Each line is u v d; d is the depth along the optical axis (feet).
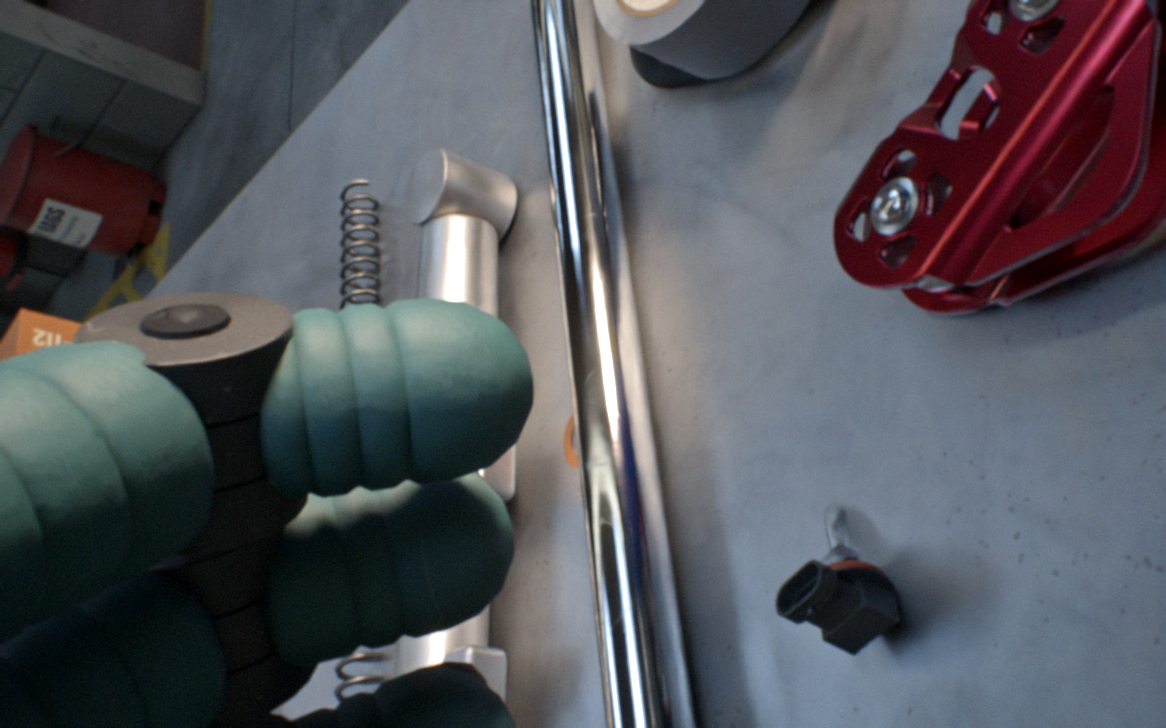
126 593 0.316
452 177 2.367
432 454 0.310
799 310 1.785
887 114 1.748
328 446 0.300
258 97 12.660
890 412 1.613
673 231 2.056
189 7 15.237
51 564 0.261
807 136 1.863
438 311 0.315
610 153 2.180
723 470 1.825
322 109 3.365
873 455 1.617
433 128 2.830
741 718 1.684
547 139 2.207
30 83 13.557
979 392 1.517
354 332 0.307
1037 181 1.489
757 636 1.696
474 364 0.309
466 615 0.357
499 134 2.589
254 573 0.333
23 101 13.783
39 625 0.304
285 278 3.282
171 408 0.280
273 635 0.339
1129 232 1.358
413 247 2.765
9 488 0.253
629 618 1.743
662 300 2.034
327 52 11.522
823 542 1.647
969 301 1.520
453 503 0.351
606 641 1.750
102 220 13.814
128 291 14.415
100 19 18.528
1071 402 1.421
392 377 0.303
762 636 1.690
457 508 0.350
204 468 0.284
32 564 0.256
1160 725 1.265
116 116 14.041
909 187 1.488
